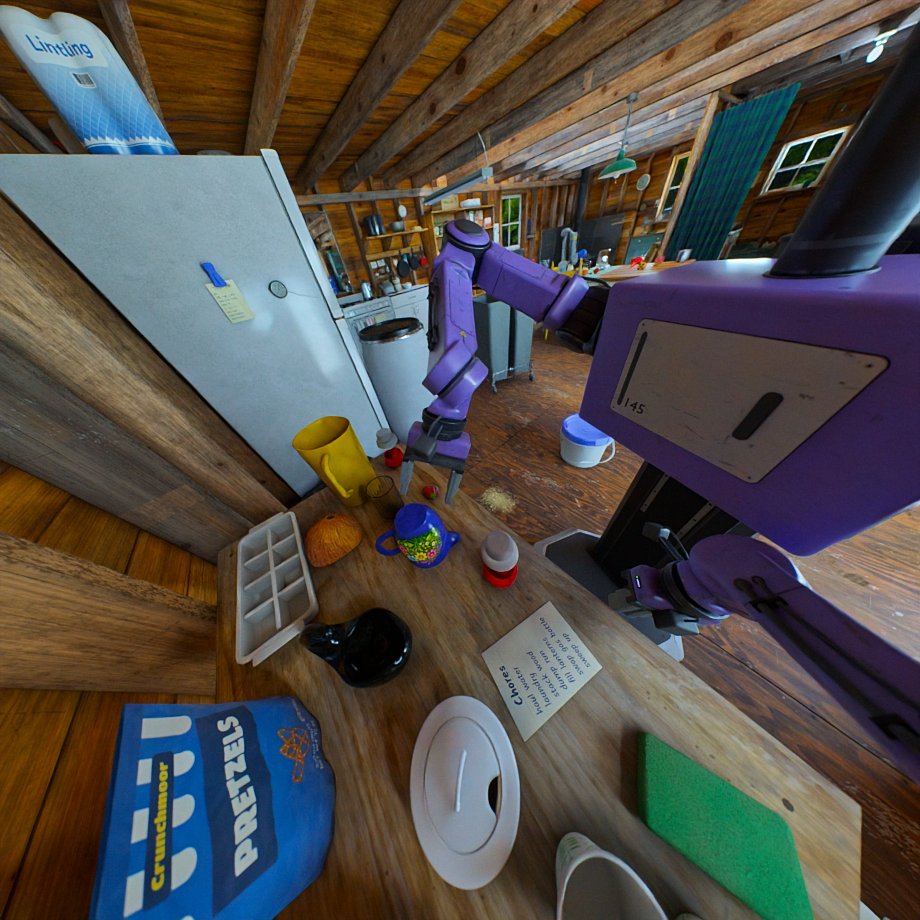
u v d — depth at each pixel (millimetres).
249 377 1099
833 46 2209
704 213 2879
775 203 4051
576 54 1554
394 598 431
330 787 269
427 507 435
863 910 362
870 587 910
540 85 1746
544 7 1201
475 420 2218
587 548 946
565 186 5567
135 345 979
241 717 257
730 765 252
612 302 345
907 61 158
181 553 695
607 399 409
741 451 262
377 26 1256
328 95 1661
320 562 478
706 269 306
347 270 3534
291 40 1050
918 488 175
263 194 894
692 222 2978
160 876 158
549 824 243
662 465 355
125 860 151
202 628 444
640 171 4948
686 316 270
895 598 877
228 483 1052
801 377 207
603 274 2848
